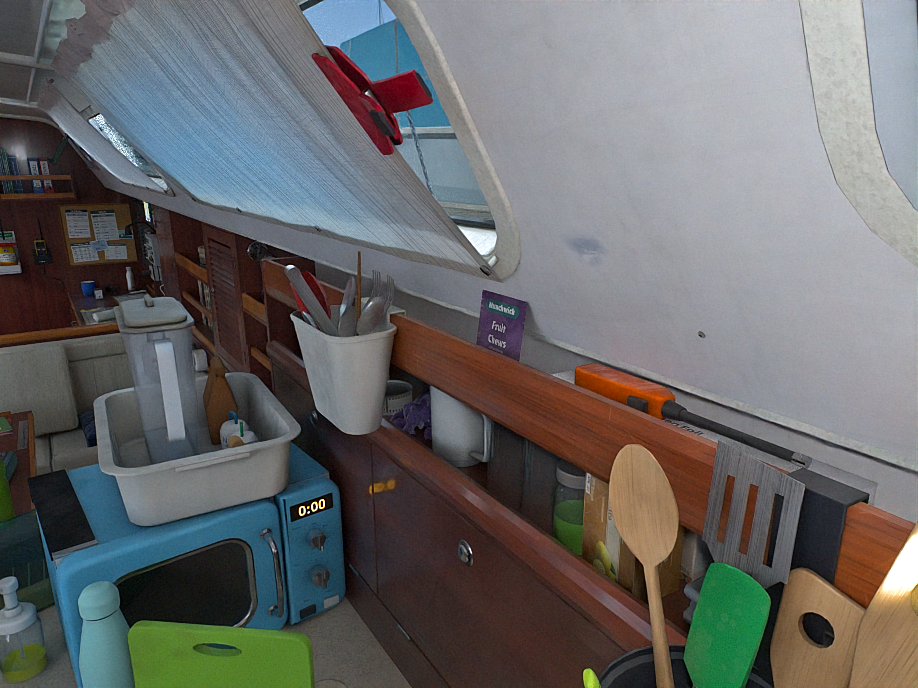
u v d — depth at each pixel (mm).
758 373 501
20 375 3065
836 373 440
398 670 1099
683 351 557
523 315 723
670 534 469
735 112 370
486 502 774
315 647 1152
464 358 765
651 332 575
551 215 576
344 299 1013
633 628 584
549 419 646
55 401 3141
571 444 623
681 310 523
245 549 1084
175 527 1019
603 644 631
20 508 1977
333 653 1138
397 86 512
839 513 410
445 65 548
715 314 494
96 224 4620
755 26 330
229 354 2431
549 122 497
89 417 3174
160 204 2771
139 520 1014
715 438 537
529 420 674
